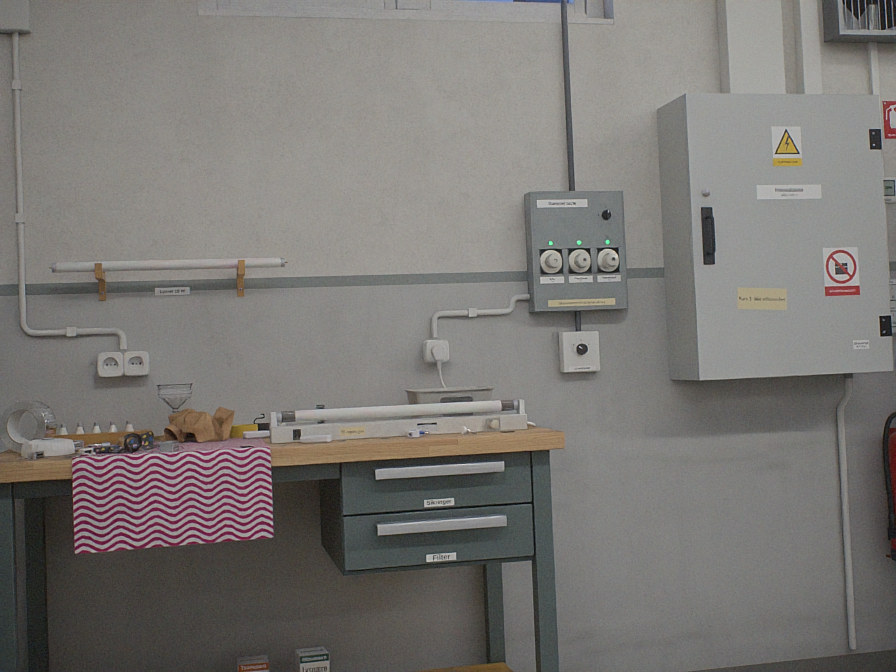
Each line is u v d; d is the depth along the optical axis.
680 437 3.438
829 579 3.521
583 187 3.407
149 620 3.090
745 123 3.297
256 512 2.562
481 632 3.282
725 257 3.265
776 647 3.473
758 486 3.484
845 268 3.343
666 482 3.422
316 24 3.259
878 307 3.361
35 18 3.096
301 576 3.181
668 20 3.489
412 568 2.696
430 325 3.290
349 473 2.658
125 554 3.084
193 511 2.533
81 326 3.086
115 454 2.582
